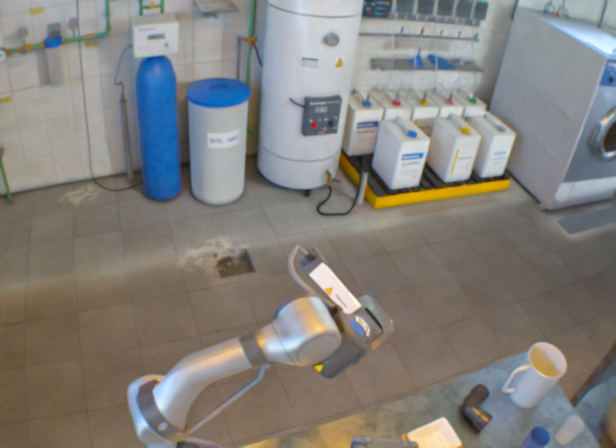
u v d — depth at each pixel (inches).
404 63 137.64
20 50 94.01
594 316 107.81
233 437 79.49
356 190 136.11
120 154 128.80
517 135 145.51
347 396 87.81
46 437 73.74
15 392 79.01
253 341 23.04
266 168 127.53
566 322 105.70
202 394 85.14
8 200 119.59
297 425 82.49
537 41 127.70
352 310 30.72
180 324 96.35
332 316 27.12
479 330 102.16
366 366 93.19
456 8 130.77
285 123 116.14
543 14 130.38
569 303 110.56
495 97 151.32
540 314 107.06
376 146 133.14
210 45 118.47
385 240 121.47
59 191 124.28
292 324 23.26
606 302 111.88
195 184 123.85
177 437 23.85
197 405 83.33
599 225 138.44
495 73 156.13
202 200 125.36
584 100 116.81
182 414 22.98
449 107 141.83
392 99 138.60
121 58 102.54
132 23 96.53
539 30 125.69
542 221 135.21
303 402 86.10
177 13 109.71
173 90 107.97
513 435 45.48
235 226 120.05
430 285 111.20
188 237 115.53
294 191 132.96
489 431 45.82
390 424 46.03
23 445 71.61
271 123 118.59
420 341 98.80
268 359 23.45
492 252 122.16
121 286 101.96
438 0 127.29
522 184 149.29
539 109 134.01
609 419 73.44
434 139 136.59
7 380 80.52
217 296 102.89
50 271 102.61
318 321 23.08
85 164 126.40
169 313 98.10
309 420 83.44
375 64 137.54
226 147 115.20
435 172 139.30
